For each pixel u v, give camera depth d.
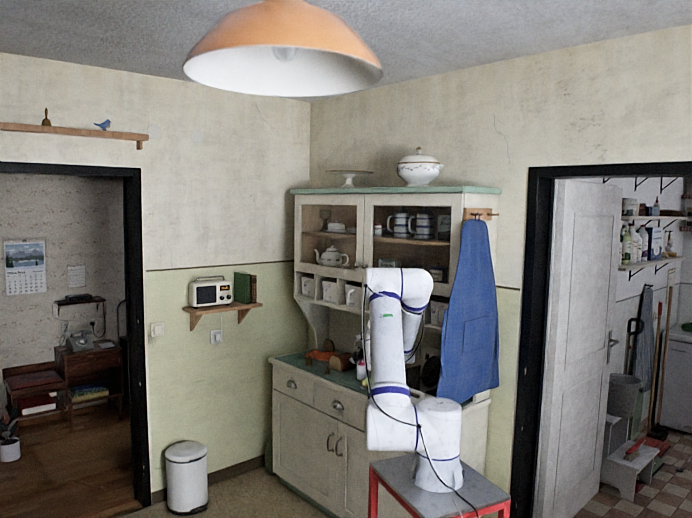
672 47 1.960
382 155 3.179
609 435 3.289
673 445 3.985
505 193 2.563
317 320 3.545
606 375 3.191
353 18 1.998
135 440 3.116
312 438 3.078
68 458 3.663
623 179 3.534
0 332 4.006
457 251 2.422
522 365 2.528
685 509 3.092
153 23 2.061
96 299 4.363
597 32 2.061
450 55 2.465
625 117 2.115
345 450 2.843
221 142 3.252
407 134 3.020
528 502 2.656
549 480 2.723
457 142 2.761
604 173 2.184
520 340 2.530
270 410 3.676
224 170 3.283
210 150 3.207
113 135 2.743
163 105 2.984
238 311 3.424
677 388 4.174
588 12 1.852
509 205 2.550
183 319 3.181
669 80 1.978
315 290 3.241
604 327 3.086
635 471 3.171
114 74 2.786
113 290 4.580
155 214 3.011
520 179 2.497
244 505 3.158
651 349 4.121
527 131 2.454
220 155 3.255
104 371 4.571
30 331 4.153
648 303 3.985
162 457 3.158
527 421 2.558
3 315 4.012
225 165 3.285
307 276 3.437
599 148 2.204
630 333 3.655
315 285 3.238
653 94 2.026
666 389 4.239
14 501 3.080
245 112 3.346
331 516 3.051
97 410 4.550
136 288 2.962
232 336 3.422
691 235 4.568
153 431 3.107
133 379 3.069
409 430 1.773
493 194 2.554
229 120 3.275
